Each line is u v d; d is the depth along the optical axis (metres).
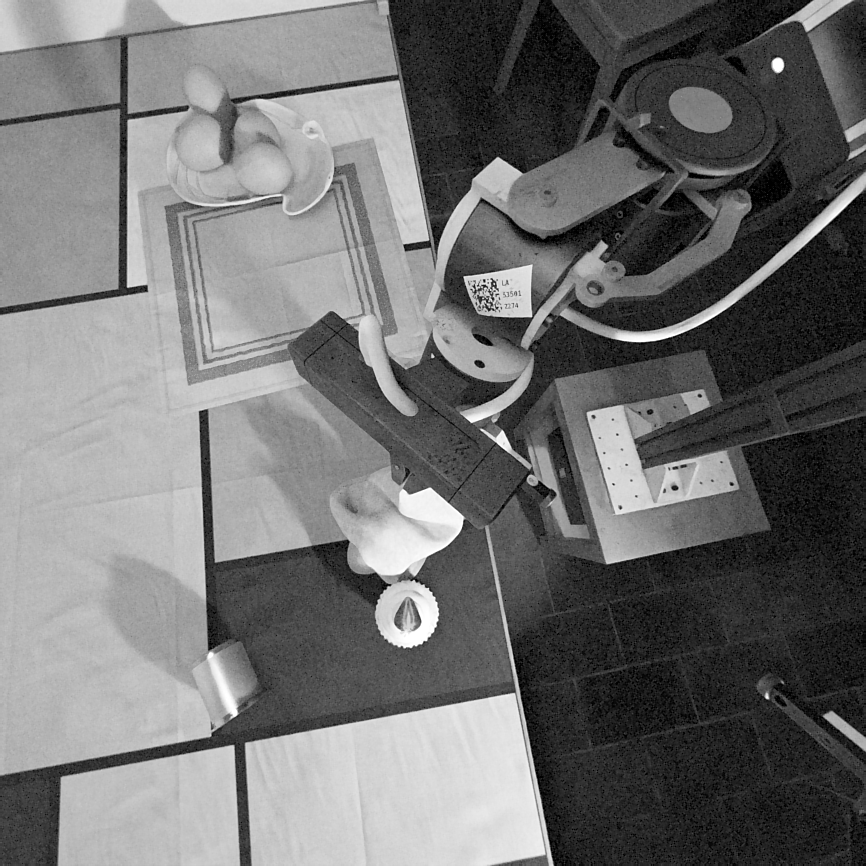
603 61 1.066
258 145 0.514
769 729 1.056
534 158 1.464
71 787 0.422
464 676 0.440
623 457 0.732
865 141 0.200
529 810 0.412
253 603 0.459
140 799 0.418
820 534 1.162
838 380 0.364
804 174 0.178
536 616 1.124
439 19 1.619
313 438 0.501
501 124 1.501
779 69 0.174
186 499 0.486
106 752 0.428
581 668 1.093
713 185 0.158
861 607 1.118
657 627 1.114
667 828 1.011
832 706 1.066
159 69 0.636
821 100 0.178
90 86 0.630
